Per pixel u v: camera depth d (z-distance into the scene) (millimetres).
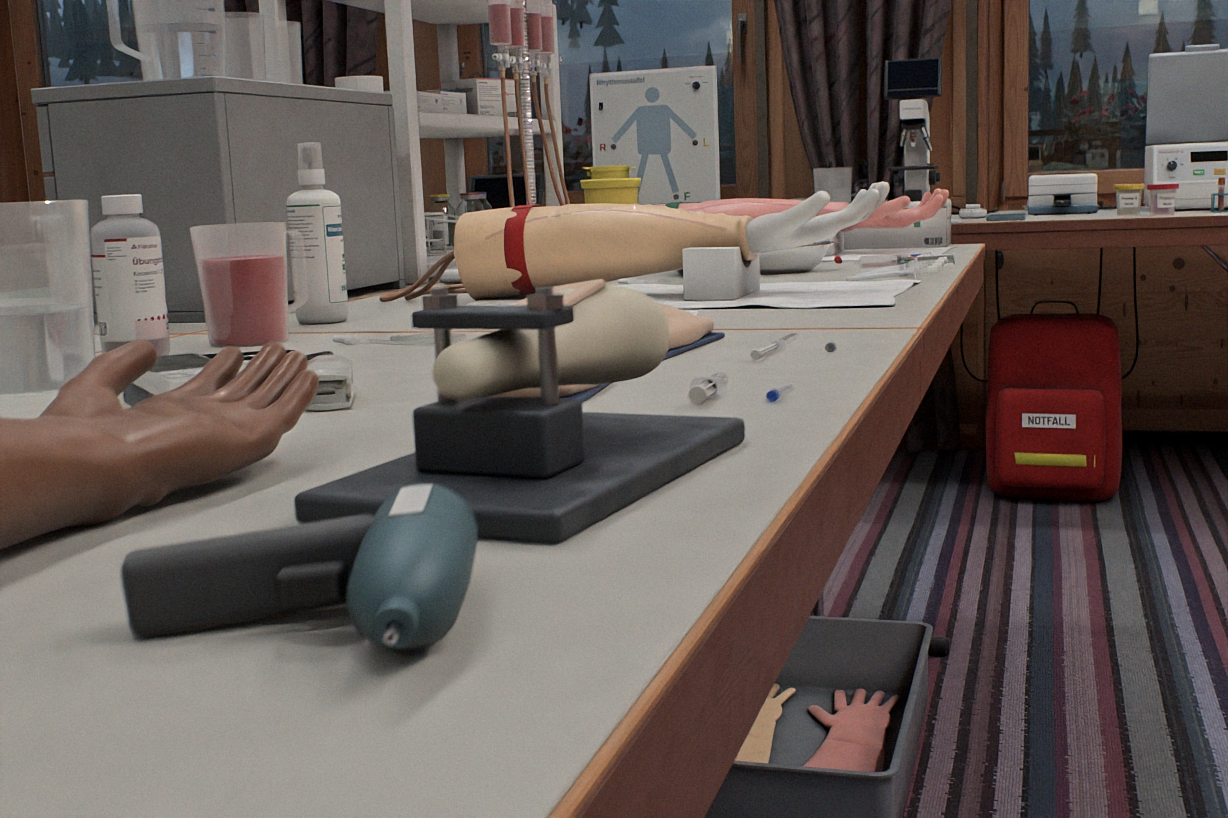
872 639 2339
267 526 601
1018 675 2418
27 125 5507
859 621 2341
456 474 624
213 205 1541
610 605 470
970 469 4054
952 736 2172
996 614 2748
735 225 1577
